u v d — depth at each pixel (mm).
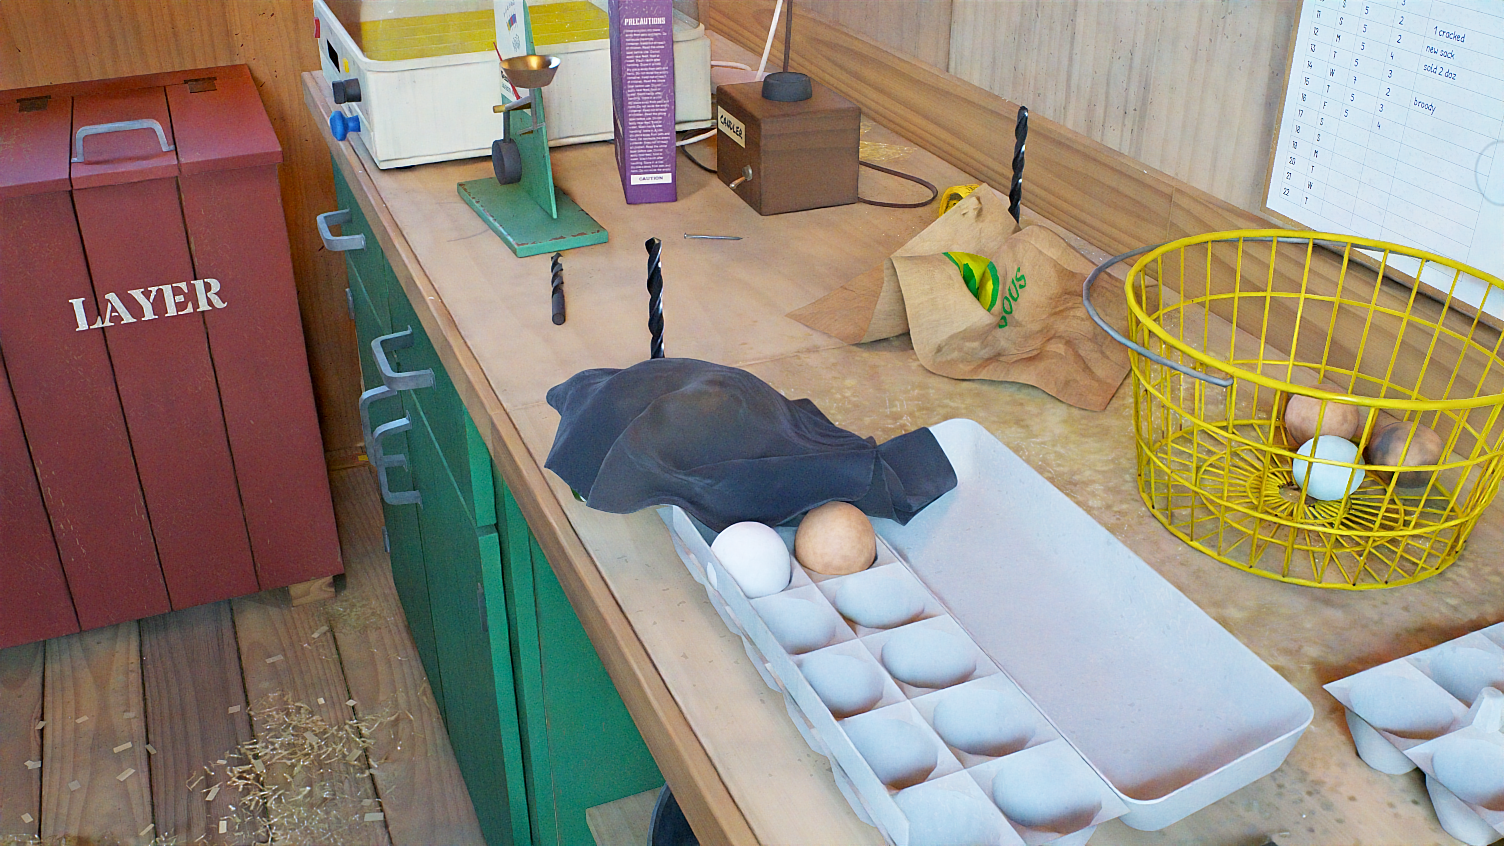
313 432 2074
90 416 1926
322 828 1781
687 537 731
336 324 2539
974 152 1358
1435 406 667
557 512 825
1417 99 846
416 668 2071
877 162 1412
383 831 1777
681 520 735
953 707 632
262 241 1917
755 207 1277
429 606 1699
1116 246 1177
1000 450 796
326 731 1946
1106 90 1173
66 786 1843
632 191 1292
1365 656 702
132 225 1836
